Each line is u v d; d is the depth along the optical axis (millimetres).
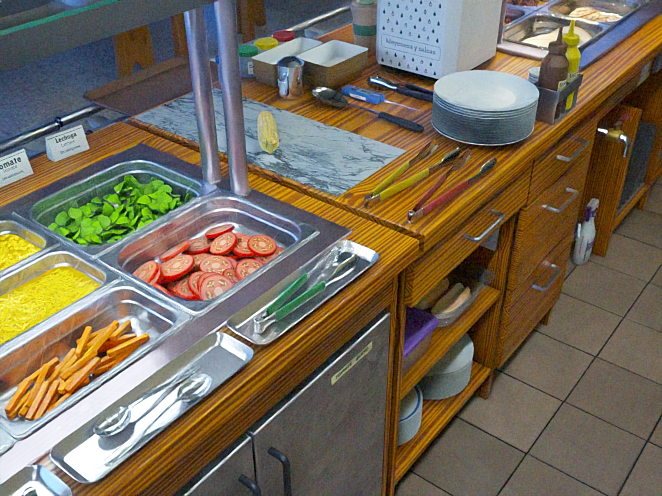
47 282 1323
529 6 2685
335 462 1539
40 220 1510
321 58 2066
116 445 999
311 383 1339
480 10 1985
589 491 2020
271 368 1146
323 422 1429
